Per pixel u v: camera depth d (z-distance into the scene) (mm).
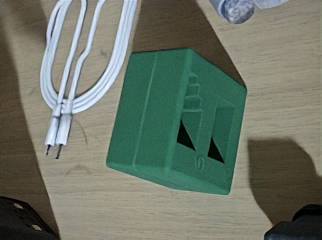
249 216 219
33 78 347
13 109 350
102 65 307
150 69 211
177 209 243
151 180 226
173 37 279
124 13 306
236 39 253
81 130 301
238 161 231
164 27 285
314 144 211
